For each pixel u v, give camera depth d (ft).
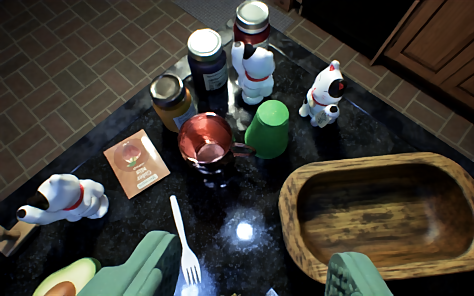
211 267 1.349
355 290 0.231
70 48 5.752
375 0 4.430
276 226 1.418
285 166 1.538
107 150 1.574
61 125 5.073
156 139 1.613
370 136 1.599
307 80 1.752
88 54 5.685
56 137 4.982
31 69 5.563
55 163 1.565
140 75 5.467
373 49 5.120
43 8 6.196
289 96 1.709
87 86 5.388
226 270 1.343
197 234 1.409
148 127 1.643
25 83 5.437
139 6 6.175
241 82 1.588
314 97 1.426
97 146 1.601
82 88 5.372
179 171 1.537
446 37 4.083
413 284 1.308
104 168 1.550
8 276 1.348
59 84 5.416
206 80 1.585
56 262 1.368
